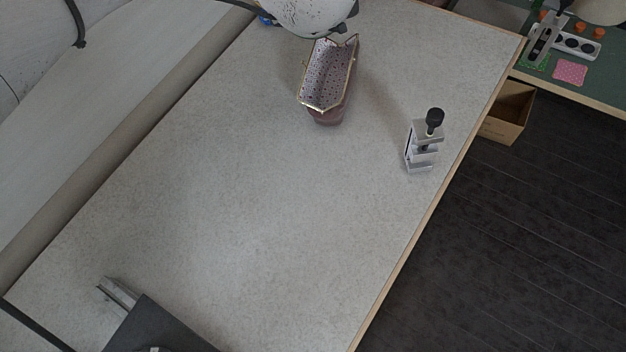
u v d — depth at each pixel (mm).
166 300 713
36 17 203
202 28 890
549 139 1689
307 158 811
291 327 662
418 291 1476
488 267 1480
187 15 782
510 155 1680
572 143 1665
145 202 816
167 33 758
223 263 731
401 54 906
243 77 940
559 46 984
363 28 961
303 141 832
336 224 736
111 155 857
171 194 816
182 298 710
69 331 710
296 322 664
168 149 872
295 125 854
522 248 1494
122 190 838
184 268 737
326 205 757
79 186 821
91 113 702
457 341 1378
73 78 586
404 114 828
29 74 213
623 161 1596
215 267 729
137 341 641
